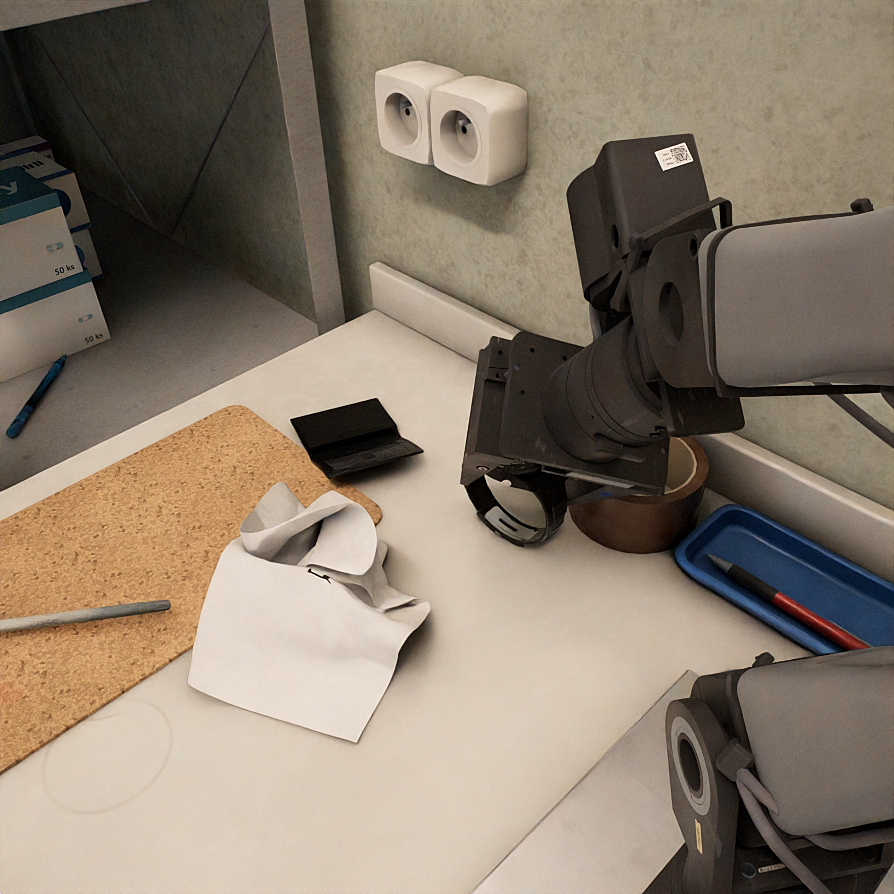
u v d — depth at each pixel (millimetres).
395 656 507
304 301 1010
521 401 469
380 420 719
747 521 604
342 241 888
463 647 540
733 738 309
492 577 585
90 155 1291
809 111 475
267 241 1008
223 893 428
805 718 260
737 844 345
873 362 203
